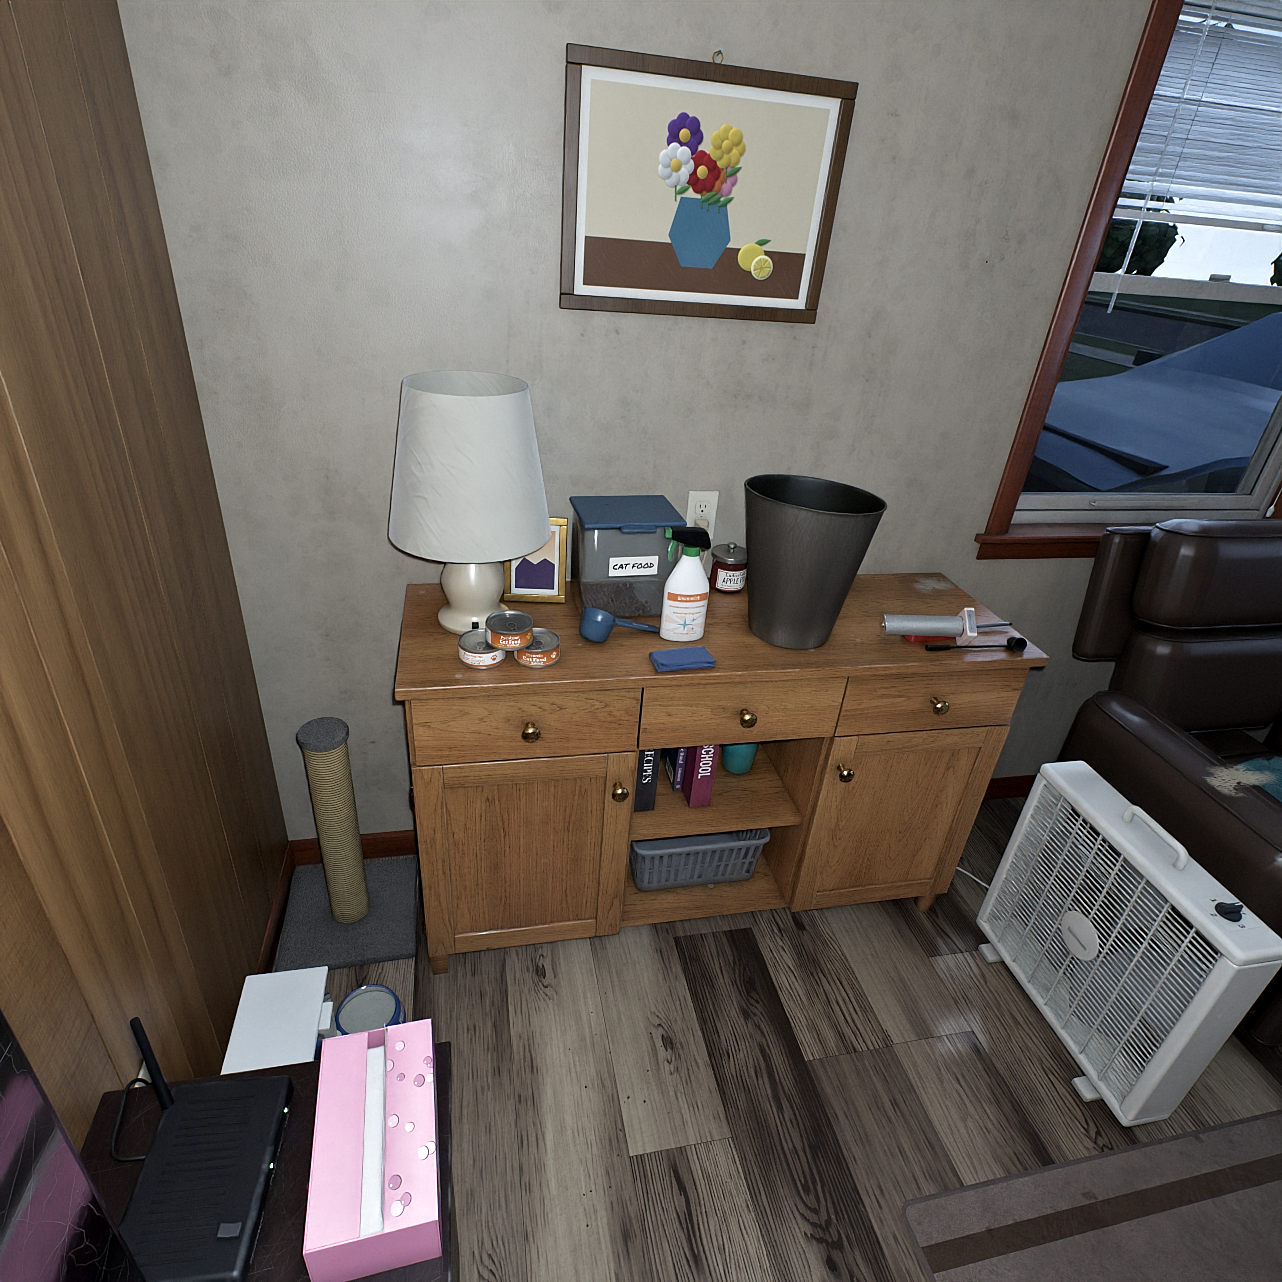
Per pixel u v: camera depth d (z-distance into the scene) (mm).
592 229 1389
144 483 1149
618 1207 1356
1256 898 1437
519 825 1538
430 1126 814
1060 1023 1690
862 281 1545
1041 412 1770
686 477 1676
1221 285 1788
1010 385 1728
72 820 906
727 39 1298
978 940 1932
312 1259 718
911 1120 1528
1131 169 1581
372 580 1644
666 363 1545
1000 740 1698
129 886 1047
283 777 1844
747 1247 1318
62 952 877
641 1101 1520
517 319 1447
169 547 1236
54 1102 845
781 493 1555
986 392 1724
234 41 1170
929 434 1747
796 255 1485
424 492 1282
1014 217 1545
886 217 1494
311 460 1496
